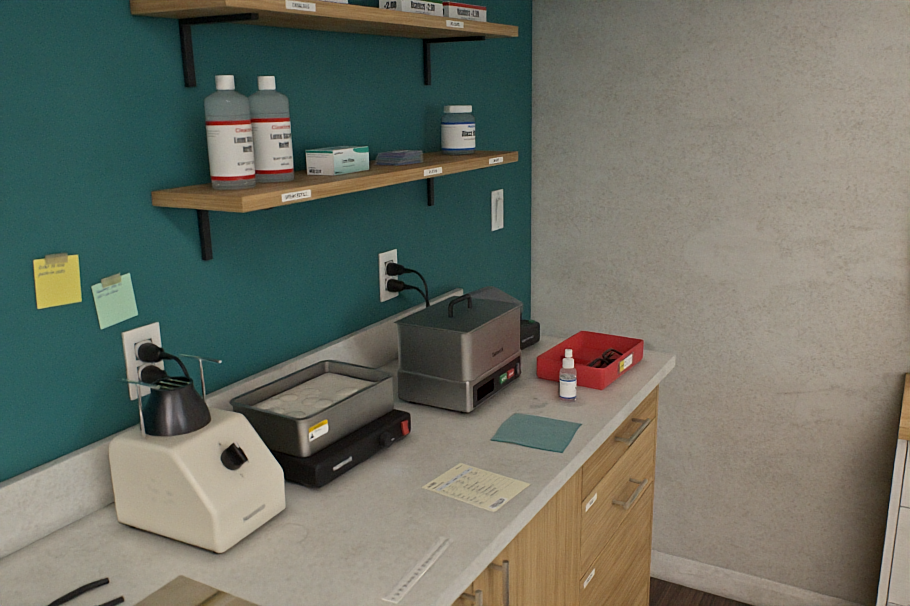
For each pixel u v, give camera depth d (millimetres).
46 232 1156
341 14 1354
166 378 1206
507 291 2485
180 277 1375
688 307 2388
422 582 1056
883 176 2059
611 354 1877
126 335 1288
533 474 1346
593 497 1614
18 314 1133
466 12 1845
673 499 2552
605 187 2431
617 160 2394
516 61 2366
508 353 1703
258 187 1322
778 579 2440
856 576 2322
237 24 1423
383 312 1915
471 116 2174
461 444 1466
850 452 2253
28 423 1165
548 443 1461
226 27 1402
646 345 2480
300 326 1660
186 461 1115
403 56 1870
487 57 2214
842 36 2033
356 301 1817
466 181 2189
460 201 2173
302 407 1390
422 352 1602
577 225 2503
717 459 2450
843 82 2055
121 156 1249
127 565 1107
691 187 2304
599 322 2540
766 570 2453
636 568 1961
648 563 2060
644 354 1940
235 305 1494
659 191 2352
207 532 1112
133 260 1289
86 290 1222
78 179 1190
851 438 2243
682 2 2203
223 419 1210
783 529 2397
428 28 1611
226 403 1471
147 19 1262
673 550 2593
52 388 1191
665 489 2558
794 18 2078
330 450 1334
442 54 2014
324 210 1685
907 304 2098
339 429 1363
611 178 2415
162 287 1345
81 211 1200
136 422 1329
